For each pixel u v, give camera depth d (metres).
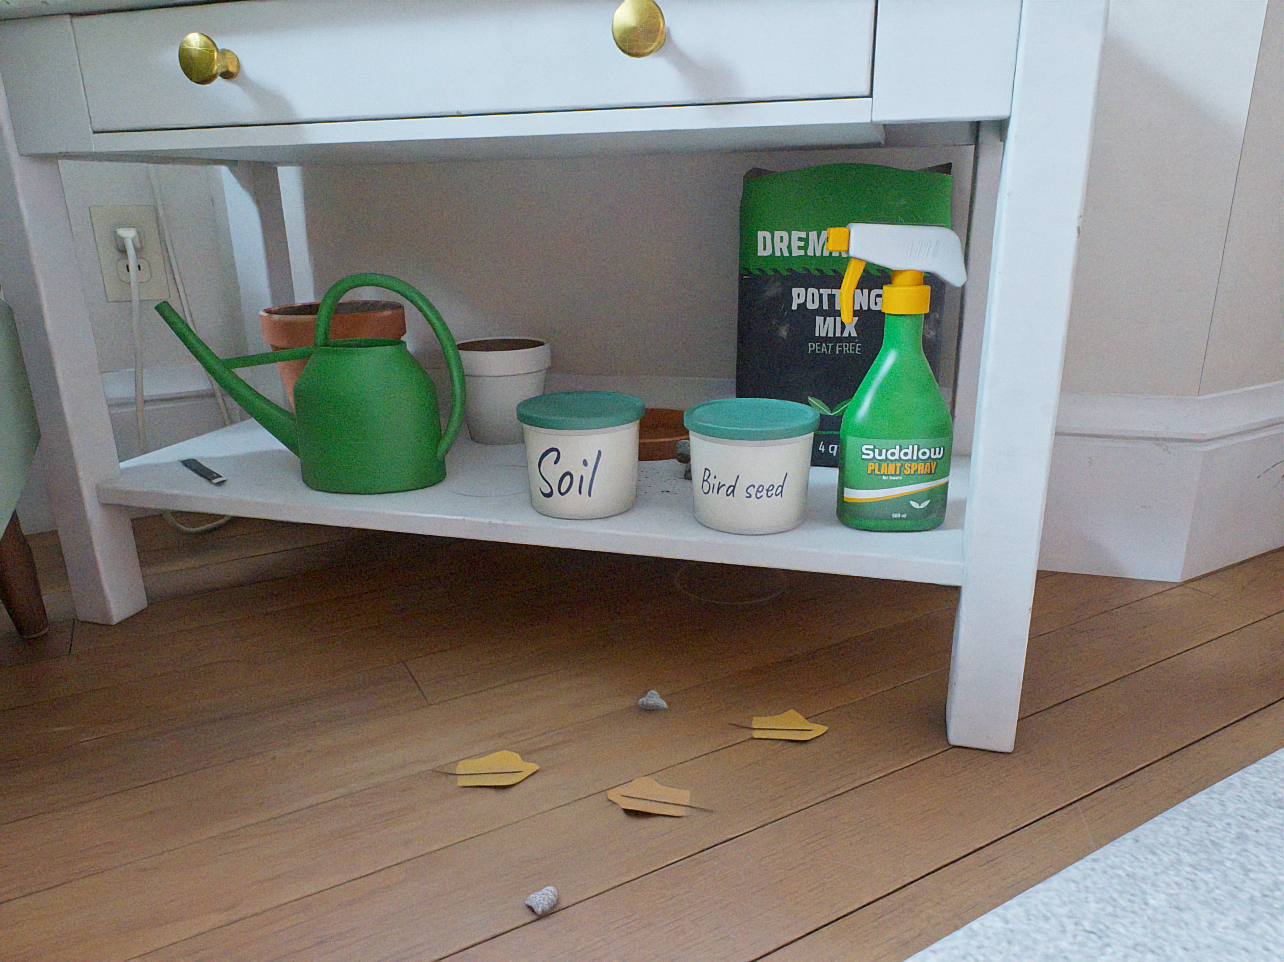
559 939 0.482
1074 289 0.873
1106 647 0.781
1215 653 0.768
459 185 1.019
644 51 0.536
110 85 0.681
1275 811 0.563
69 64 0.688
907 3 0.519
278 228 1.034
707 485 0.671
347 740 0.664
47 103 0.704
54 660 0.789
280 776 0.623
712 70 0.557
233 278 1.141
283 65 0.636
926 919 0.491
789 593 0.898
